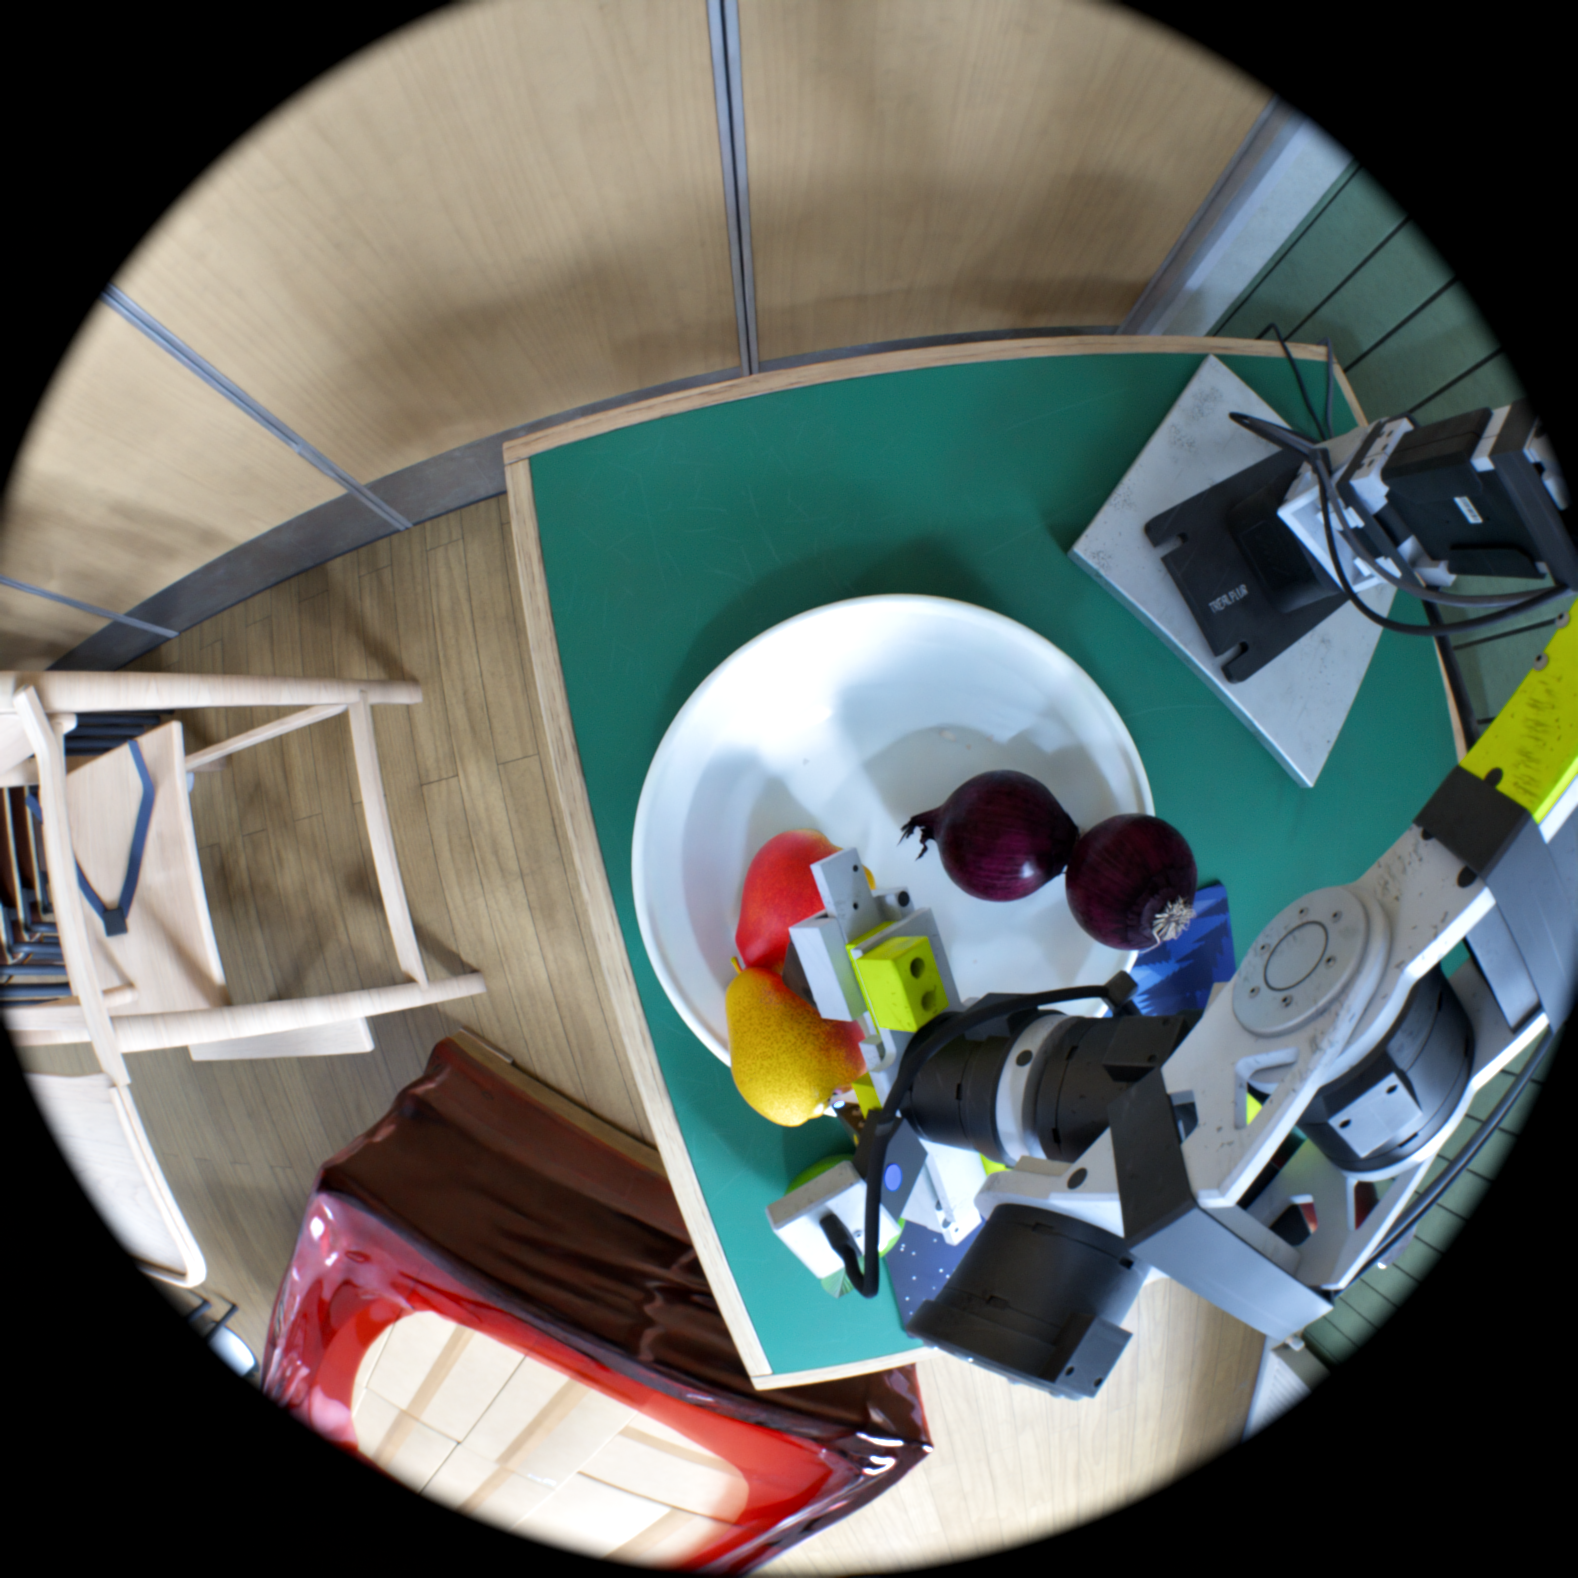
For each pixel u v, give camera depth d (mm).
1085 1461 1045
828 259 764
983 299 897
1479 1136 125
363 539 1137
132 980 583
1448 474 198
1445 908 107
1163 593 452
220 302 473
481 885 1149
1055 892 440
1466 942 131
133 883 588
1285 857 457
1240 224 638
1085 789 423
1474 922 100
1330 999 119
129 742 558
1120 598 461
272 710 1168
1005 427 477
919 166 603
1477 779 112
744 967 427
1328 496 323
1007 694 429
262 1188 1099
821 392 478
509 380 854
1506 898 94
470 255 593
